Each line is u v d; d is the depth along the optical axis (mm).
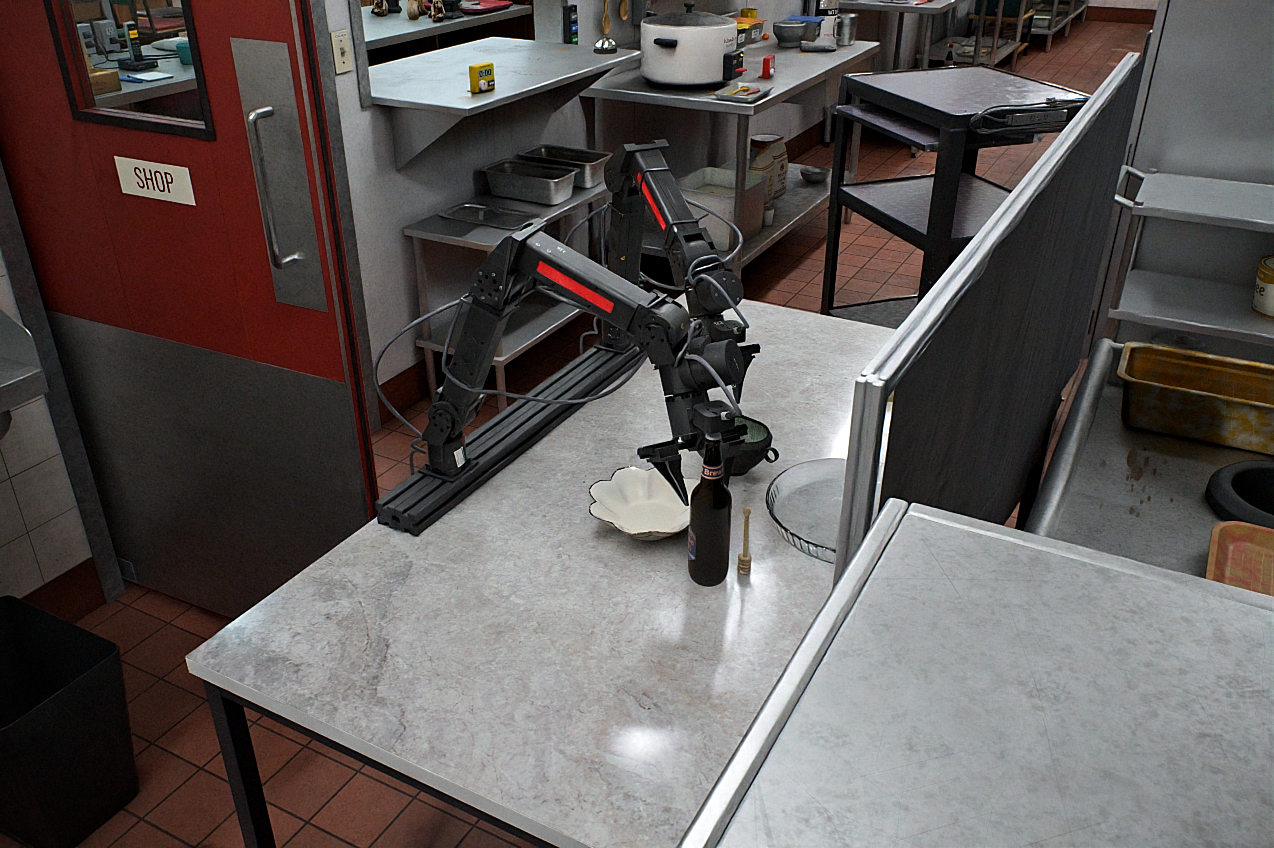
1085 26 11449
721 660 1397
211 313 2222
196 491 2518
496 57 3796
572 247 4495
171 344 2321
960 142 3123
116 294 2331
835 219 3821
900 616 541
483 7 5868
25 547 2546
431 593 1521
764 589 1530
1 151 2290
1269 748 463
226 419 2351
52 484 2571
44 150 2228
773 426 1956
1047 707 484
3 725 2257
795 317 2405
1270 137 3203
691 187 4564
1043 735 469
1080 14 11825
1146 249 3498
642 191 1865
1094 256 1967
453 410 1648
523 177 3673
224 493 2473
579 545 1625
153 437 2499
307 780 2263
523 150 4010
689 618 1472
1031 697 490
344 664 1390
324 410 2197
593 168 3835
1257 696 491
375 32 5217
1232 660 512
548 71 3567
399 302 3567
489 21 5768
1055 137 7180
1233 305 3226
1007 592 558
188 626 2707
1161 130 3331
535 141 4067
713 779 1220
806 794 440
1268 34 3098
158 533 2666
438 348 3636
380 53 5686
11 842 2126
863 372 757
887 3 6385
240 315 2185
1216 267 3422
